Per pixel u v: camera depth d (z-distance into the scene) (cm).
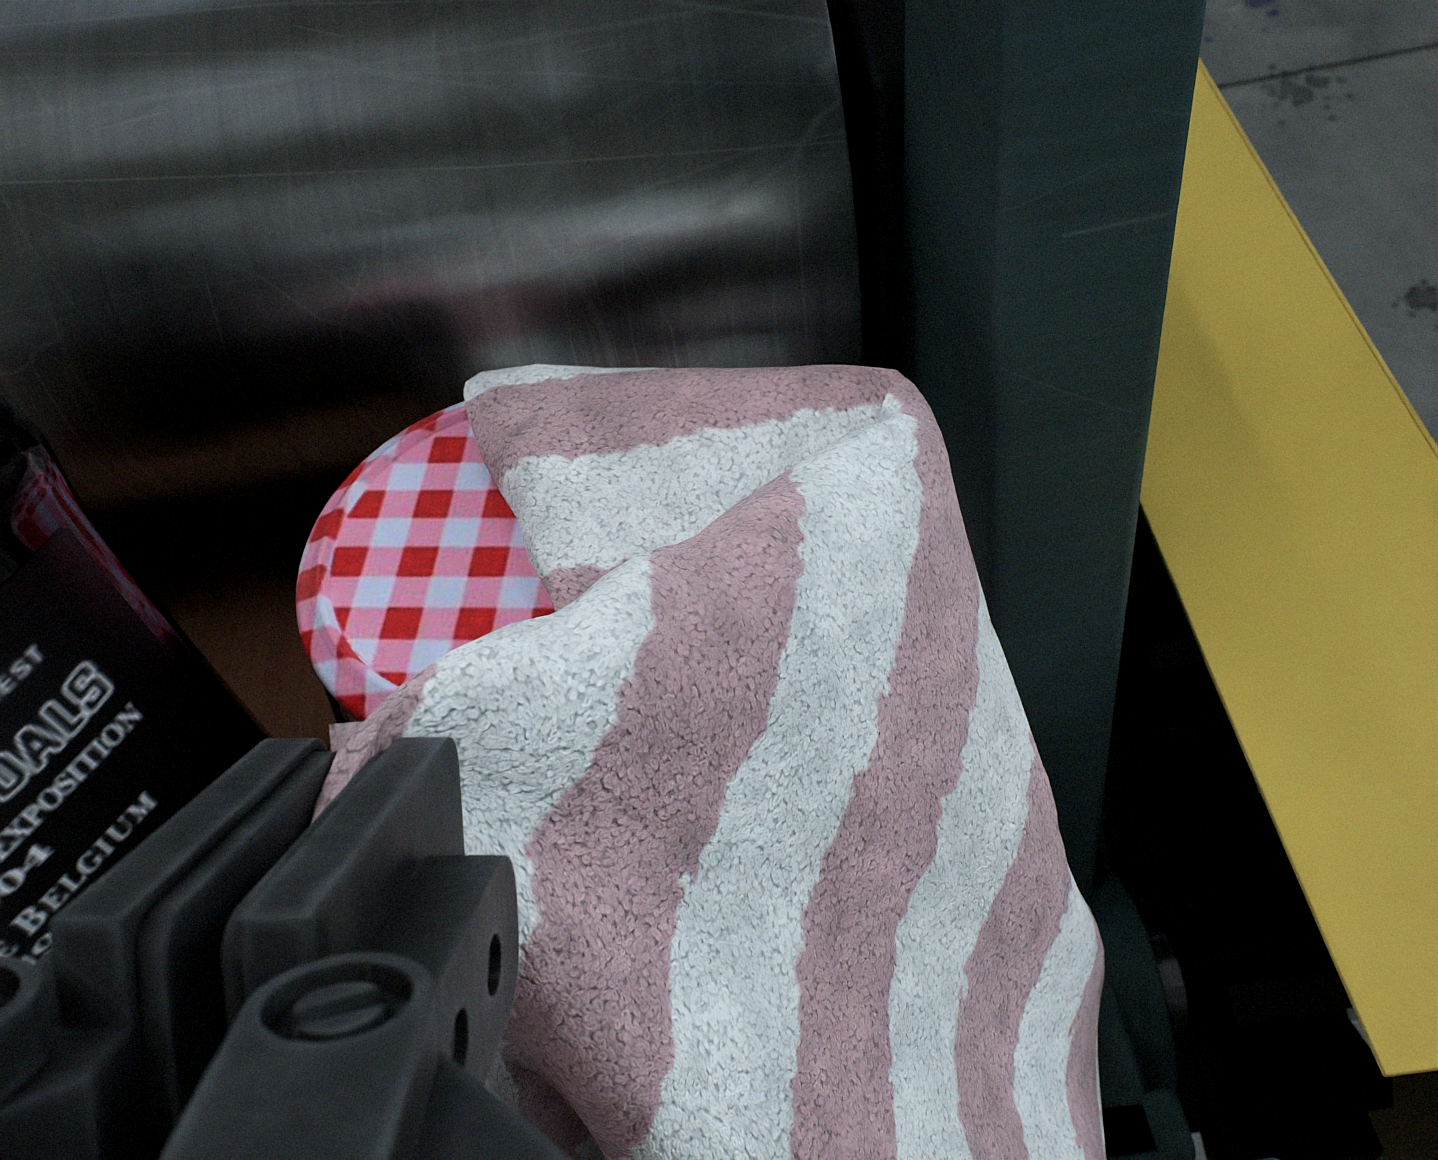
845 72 27.2
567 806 14.1
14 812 17.0
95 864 18.6
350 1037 7.9
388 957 8.8
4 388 26.2
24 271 25.2
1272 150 167.3
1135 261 19.3
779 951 16.2
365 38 25.0
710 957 15.4
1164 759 33.6
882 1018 17.7
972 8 18.1
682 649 14.9
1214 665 24.8
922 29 21.6
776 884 16.3
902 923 18.2
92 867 18.6
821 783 16.7
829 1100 16.3
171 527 35.2
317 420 27.6
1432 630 24.7
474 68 24.8
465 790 13.4
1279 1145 30.7
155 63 25.2
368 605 20.2
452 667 13.0
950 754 18.6
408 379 26.9
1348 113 169.7
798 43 24.6
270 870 9.9
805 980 16.5
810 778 16.5
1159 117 17.8
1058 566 23.6
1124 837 36.1
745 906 15.9
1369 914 21.7
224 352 26.1
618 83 24.7
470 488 21.4
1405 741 23.4
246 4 25.6
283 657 32.2
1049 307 19.7
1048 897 20.8
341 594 20.4
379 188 24.9
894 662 17.7
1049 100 17.5
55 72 25.3
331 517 21.2
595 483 19.9
